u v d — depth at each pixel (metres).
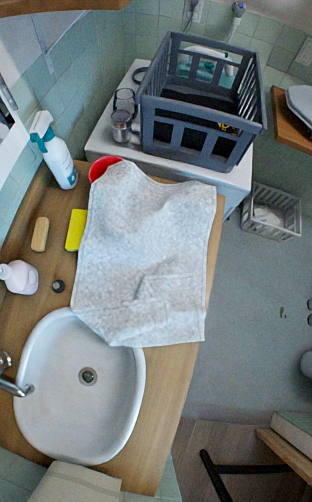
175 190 0.573
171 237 0.567
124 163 0.537
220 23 0.620
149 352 0.512
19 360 0.490
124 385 0.588
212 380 1.295
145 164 0.663
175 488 0.445
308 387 1.274
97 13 0.512
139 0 0.596
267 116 0.974
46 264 0.561
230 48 0.554
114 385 0.596
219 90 0.723
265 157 1.251
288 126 0.720
